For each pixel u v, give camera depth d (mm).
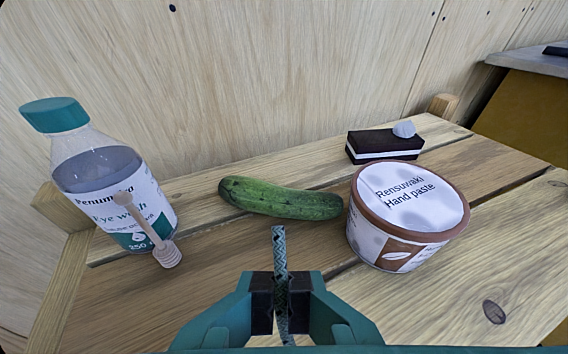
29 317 441
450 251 250
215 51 299
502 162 380
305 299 80
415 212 190
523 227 276
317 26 337
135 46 262
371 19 368
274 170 362
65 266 258
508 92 606
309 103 417
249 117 380
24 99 252
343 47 377
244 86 344
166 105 313
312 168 366
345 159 386
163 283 222
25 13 216
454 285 221
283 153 400
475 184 337
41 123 153
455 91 600
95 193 180
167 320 197
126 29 251
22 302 413
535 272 233
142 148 335
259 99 368
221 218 287
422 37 438
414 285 221
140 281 224
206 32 282
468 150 409
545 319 201
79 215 283
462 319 199
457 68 544
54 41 235
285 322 89
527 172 359
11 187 298
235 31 295
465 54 525
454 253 248
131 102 293
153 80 289
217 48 298
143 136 325
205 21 275
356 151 355
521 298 214
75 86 262
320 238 262
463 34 483
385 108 519
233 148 404
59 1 221
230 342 70
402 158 377
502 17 503
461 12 444
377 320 197
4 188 295
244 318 75
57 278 248
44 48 235
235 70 324
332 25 346
